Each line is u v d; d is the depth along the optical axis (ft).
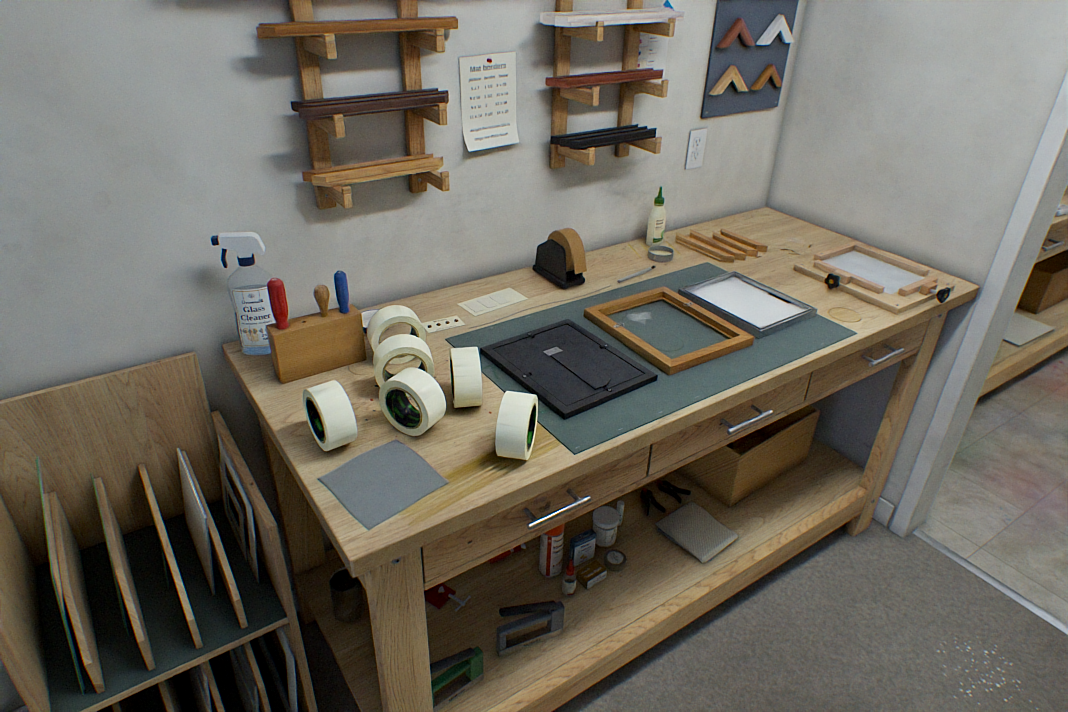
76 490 4.880
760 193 7.881
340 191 4.668
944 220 6.434
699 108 6.777
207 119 4.416
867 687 6.136
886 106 6.589
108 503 4.842
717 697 6.017
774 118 7.459
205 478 5.406
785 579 7.142
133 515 5.203
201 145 4.461
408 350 4.385
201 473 5.368
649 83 5.868
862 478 7.357
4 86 3.791
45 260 4.253
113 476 4.986
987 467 8.757
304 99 4.638
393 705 4.289
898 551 7.512
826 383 5.687
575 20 5.144
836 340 5.329
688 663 6.289
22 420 4.487
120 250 4.461
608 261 6.509
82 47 3.907
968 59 5.918
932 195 6.462
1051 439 9.290
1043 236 6.141
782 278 6.292
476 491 3.808
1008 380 10.516
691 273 6.306
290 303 5.271
